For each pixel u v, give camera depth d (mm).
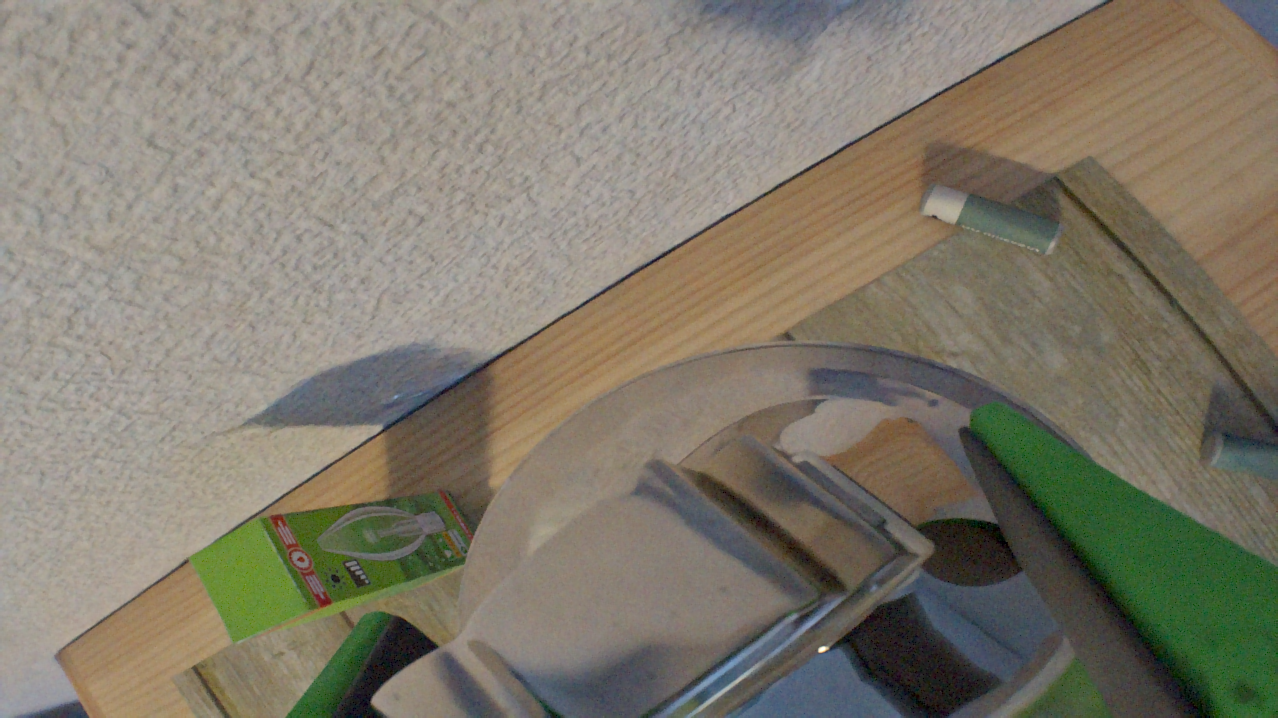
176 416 217
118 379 180
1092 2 252
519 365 313
